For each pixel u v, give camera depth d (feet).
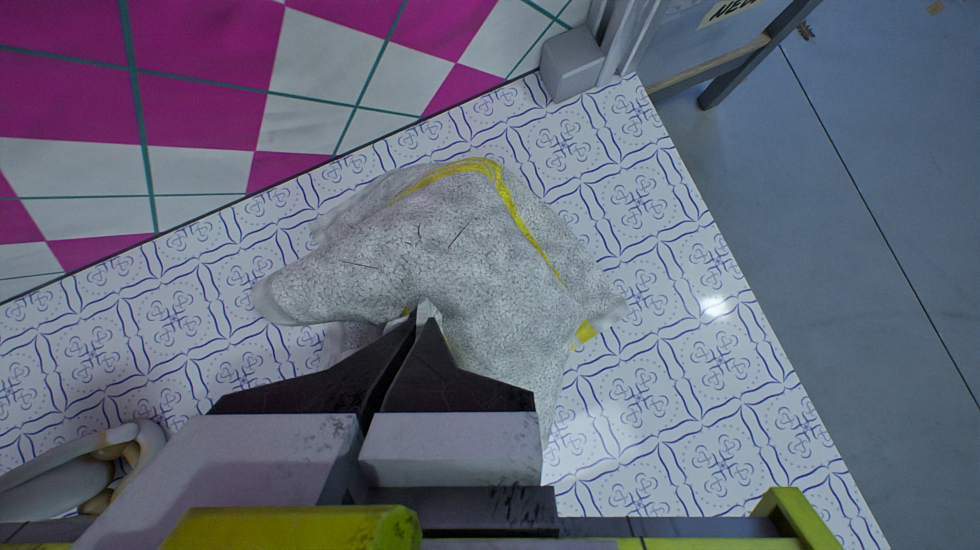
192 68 0.454
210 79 0.477
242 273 0.735
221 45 0.442
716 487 0.673
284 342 0.719
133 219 0.664
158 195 0.634
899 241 3.001
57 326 0.734
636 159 0.739
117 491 0.645
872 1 3.211
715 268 0.713
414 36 0.548
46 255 0.658
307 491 0.205
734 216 3.054
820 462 0.673
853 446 2.854
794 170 3.080
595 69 0.688
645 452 0.682
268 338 0.721
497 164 0.653
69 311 0.736
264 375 0.714
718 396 0.689
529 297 0.492
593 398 0.694
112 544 0.183
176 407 0.712
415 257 0.437
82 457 0.630
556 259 0.684
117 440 0.643
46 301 0.739
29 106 0.418
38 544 0.216
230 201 0.734
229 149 0.603
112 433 0.642
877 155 3.076
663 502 0.673
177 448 0.231
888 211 3.027
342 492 0.232
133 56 0.414
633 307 0.709
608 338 0.705
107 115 0.464
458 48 0.609
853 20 3.198
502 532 0.218
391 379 0.335
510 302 0.479
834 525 0.662
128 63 0.418
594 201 0.732
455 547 0.183
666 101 3.168
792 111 3.131
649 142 0.741
